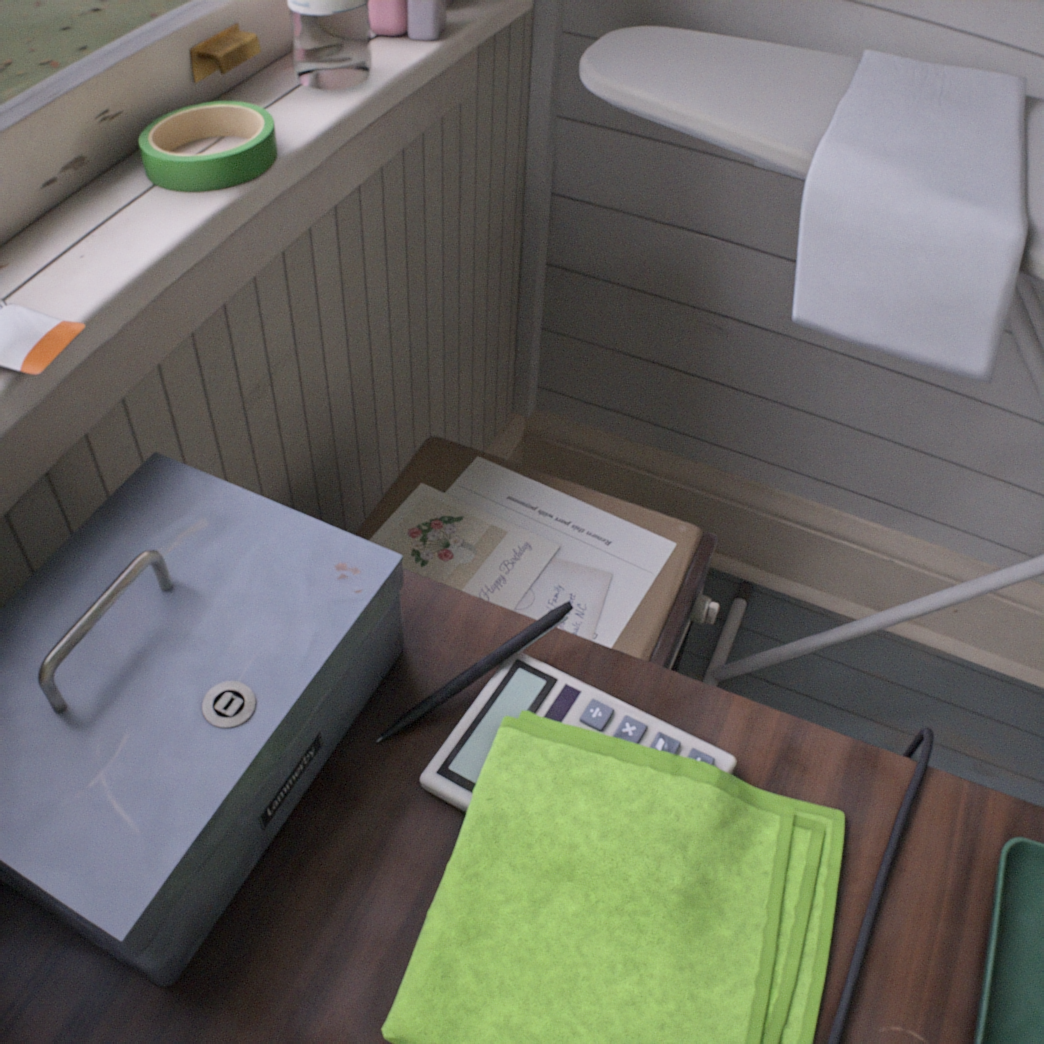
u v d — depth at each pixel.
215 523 0.557
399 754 0.561
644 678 0.602
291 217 0.769
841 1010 0.464
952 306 0.707
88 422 0.628
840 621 1.569
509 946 0.481
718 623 1.558
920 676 1.503
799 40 1.016
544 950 0.480
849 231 0.720
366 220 0.921
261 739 0.468
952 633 1.520
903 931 0.498
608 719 0.564
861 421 1.346
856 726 1.440
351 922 0.494
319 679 0.502
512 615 0.630
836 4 0.969
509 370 1.497
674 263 1.298
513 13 0.897
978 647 1.516
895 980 0.480
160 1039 0.447
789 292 1.254
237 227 0.630
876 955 0.490
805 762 0.567
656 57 0.851
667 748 0.551
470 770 0.539
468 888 0.499
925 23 0.941
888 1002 0.472
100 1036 0.444
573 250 1.351
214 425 0.805
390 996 0.470
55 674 0.485
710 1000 0.465
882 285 0.731
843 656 1.524
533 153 1.232
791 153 0.746
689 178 1.199
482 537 0.908
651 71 0.828
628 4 1.067
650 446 1.548
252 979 0.471
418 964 0.469
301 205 0.776
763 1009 0.462
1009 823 0.541
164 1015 0.455
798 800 0.550
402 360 1.117
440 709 0.582
